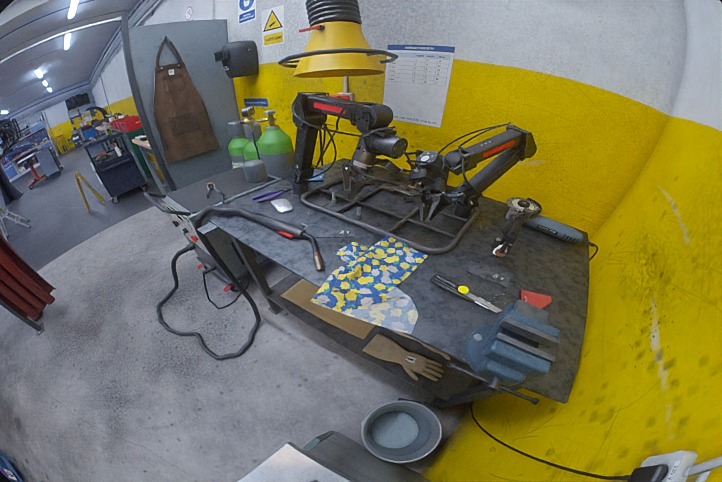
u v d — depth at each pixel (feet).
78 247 5.727
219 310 4.551
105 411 2.388
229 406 3.062
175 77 3.699
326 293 1.853
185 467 2.022
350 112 1.777
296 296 4.143
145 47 2.796
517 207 2.603
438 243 2.423
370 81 3.375
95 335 3.593
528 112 2.534
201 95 4.538
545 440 1.190
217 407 3.013
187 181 5.558
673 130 1.393
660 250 1.348
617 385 1.017
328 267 2.113
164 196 3.722
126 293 4.610
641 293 1.375
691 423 0.288
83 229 6.505
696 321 0.689
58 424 1.657
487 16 1.874
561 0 1.224
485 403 2.818
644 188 1.930
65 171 12.544
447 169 2.194
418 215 2.820
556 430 1.192
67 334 3.399
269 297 4.125
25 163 14.939
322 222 2.645
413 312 1.748
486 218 2.835
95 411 2.304
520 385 1.293
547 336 1.170
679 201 1.240
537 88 2.263
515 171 3.157
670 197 1.388
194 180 5.703
